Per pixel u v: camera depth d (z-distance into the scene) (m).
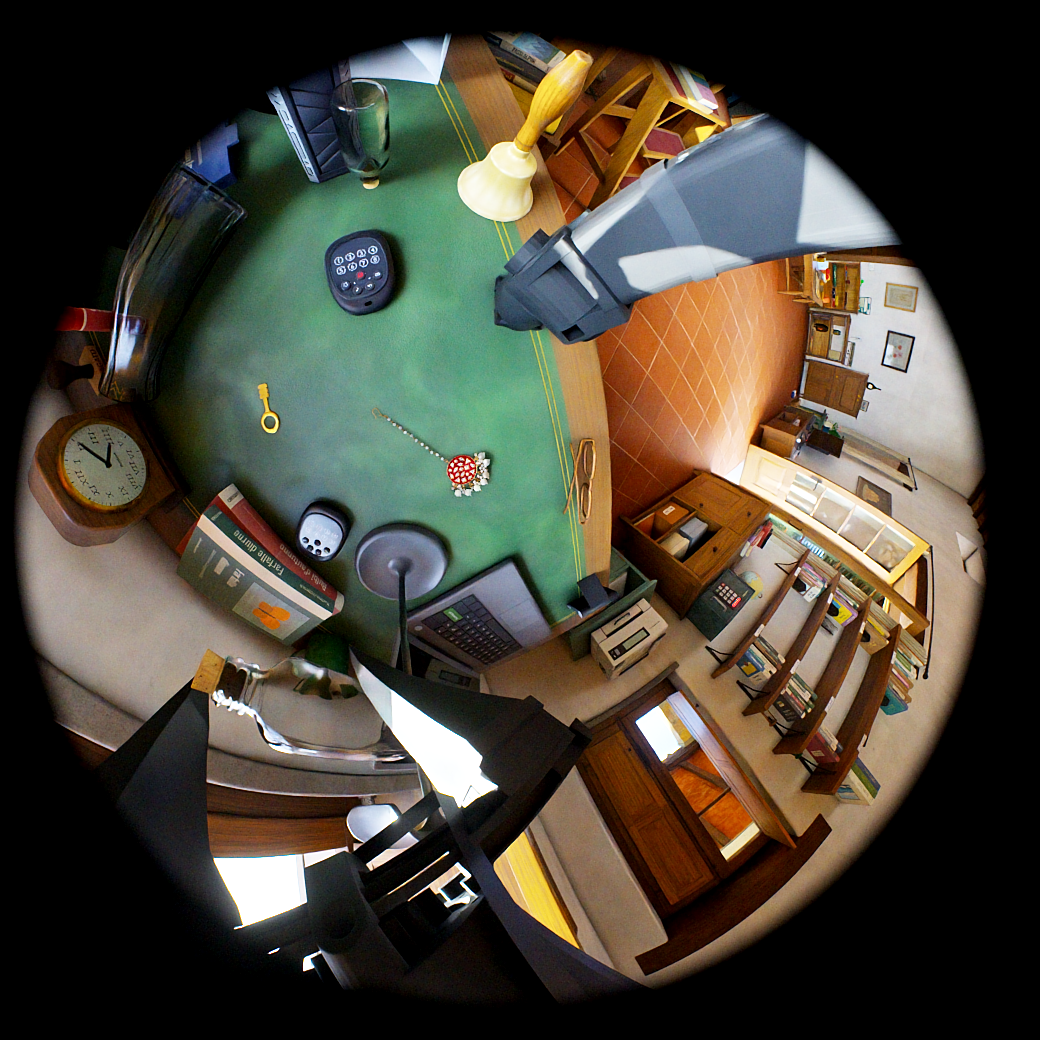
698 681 0.981
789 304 1.033
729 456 1.953
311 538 0.228
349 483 0.230
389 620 0.361
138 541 0.100
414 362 0.192
